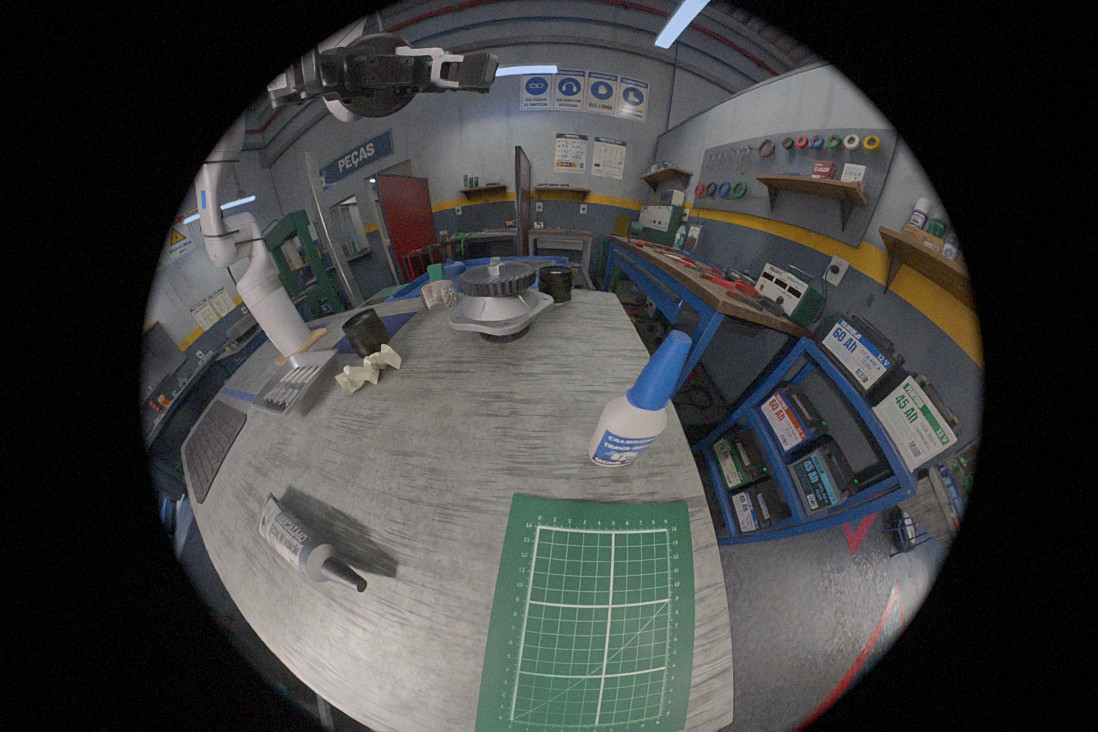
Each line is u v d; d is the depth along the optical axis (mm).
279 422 118
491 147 1272
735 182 611
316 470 101
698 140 696
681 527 105
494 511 114
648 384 80
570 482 132
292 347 202
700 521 108
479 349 230
